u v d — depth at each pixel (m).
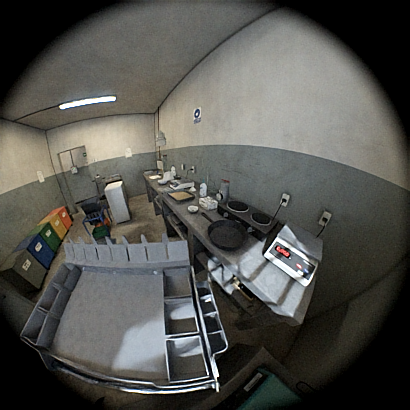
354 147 0.200
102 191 2.867
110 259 0.337
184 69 0.900
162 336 0.182
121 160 2.863
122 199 2.013
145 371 0.087
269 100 0.508
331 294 0.369
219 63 0.600
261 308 0.503
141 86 1.178
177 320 0.230
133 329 0.184
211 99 0.941
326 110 0.247
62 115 0.937
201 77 0.874
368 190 0.185
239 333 0.625
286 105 0.434
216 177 1.348
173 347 0.156
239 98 0.691
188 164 1.828
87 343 0.096
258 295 0.373
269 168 0.759
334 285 0.364
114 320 0.190
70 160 2.407
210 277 1.124
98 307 0.208
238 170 1.039
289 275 0.387
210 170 1.404
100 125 1.978
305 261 0.361
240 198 1.124
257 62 0.372
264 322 0.387
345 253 0.327
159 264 0.363
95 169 2.464
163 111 2.116
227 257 0.539
